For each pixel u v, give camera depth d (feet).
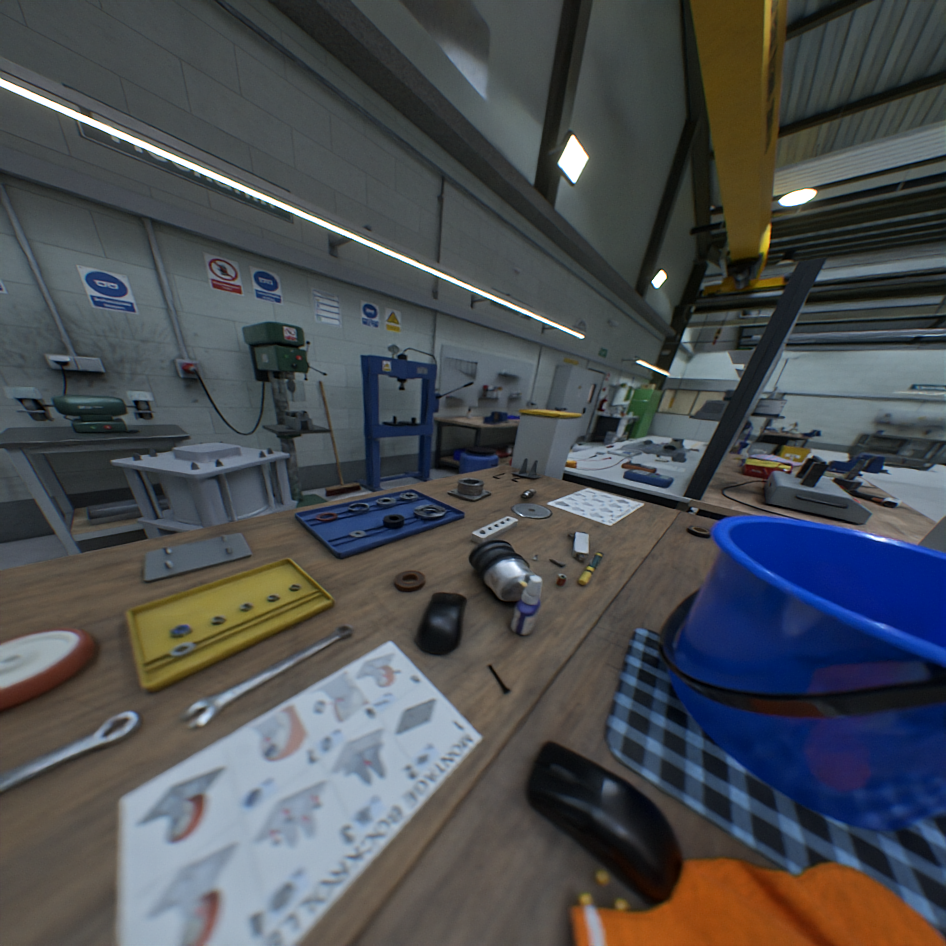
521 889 0.703
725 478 5.354
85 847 0.713
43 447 4.509
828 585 1.253
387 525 2.331
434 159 8.336
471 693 1.147
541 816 0.828
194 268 5.967
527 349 14.546
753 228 16.561
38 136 4.402
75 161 4.675
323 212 5.792
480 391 13.211
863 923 0.686
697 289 27.964
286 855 0.724
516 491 3.556
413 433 9.850
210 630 1.319
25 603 1.395
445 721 1.042
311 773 0.877
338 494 9.105
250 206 6.182
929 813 0.760
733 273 21.010
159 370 6.158
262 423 7.820
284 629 1.357
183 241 5.738
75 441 4.628
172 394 6.427
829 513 3.604
